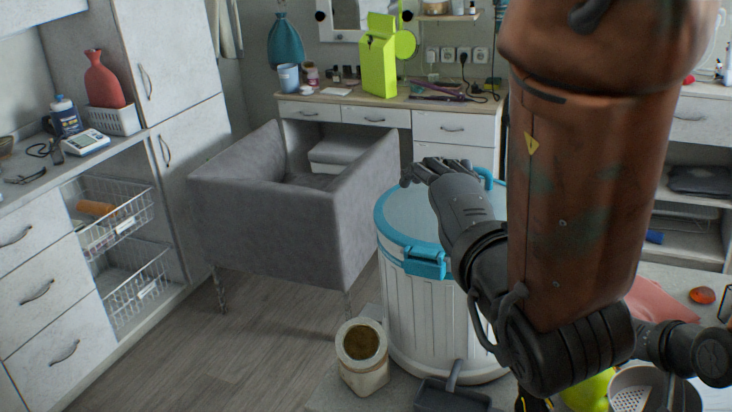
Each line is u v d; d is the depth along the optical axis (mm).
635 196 241
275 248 2201
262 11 3328
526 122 248
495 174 2691
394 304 926
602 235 252
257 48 3468
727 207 2341
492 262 395
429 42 2966
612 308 333
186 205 2559
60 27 2239
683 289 1095
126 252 2751
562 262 271
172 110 2401
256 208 2145
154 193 2438
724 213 2633
